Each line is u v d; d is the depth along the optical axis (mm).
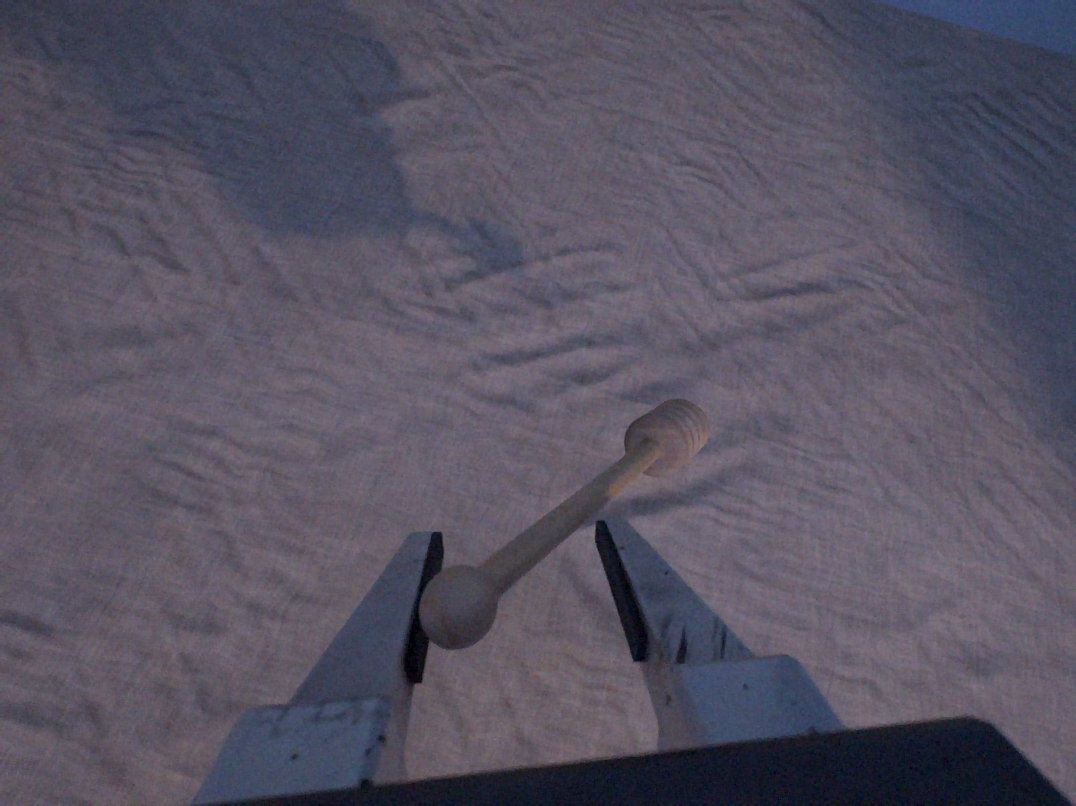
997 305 289
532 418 239
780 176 309
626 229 285
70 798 176
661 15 354
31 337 233
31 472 212
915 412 259
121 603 198
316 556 210
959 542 237
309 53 311
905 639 219
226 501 215
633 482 233
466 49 324
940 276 292
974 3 394
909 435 254
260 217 266
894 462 248
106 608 197
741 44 350
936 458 251
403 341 247
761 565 225
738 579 222
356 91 304
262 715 50
